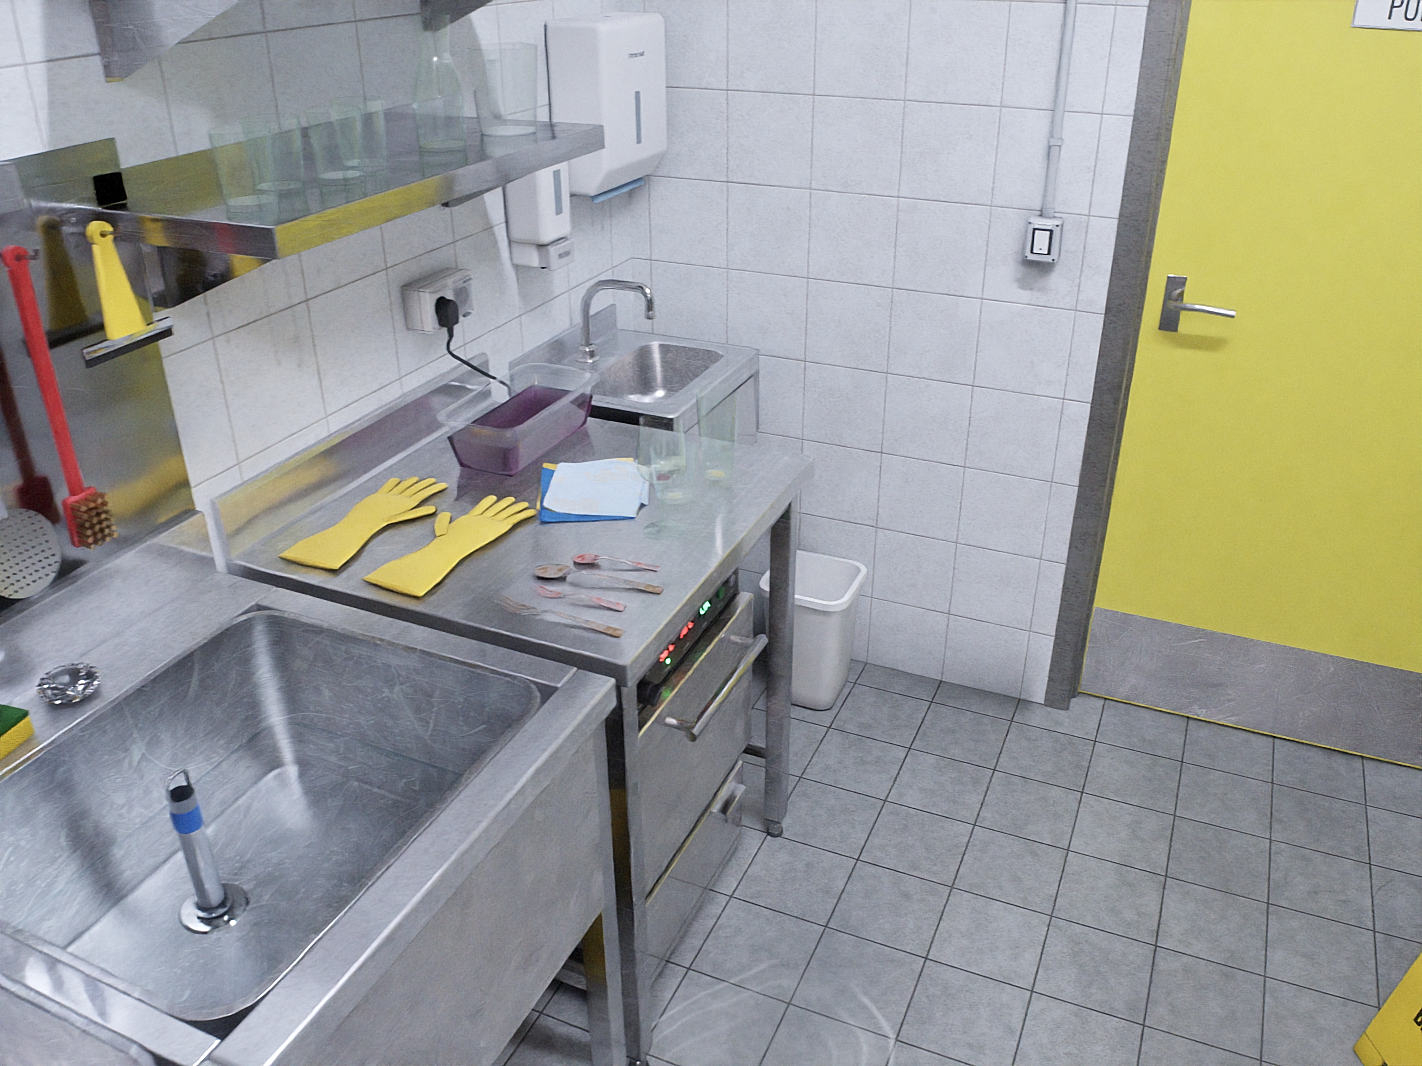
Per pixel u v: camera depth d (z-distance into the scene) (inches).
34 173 53.11
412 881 45.95
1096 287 94.27
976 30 89.49
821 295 104.40
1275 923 87.92
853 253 101.48
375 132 74.23
